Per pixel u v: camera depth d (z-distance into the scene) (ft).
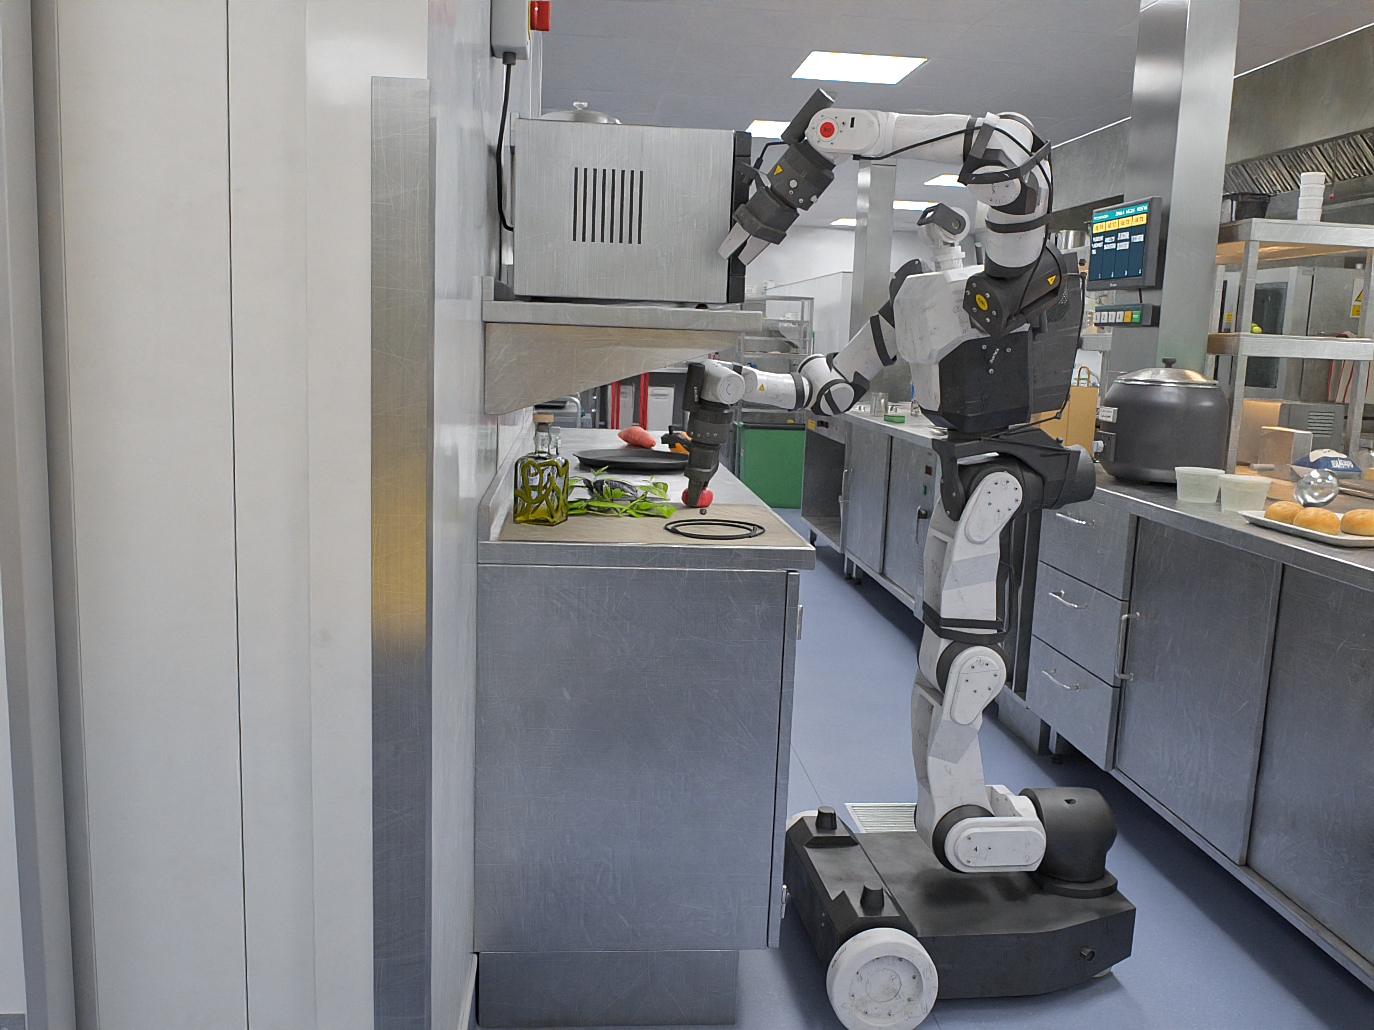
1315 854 7.321
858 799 10.498
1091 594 10.282
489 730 6.533
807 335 31.699
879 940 6.743
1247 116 17.748
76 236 3.814
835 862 7.791
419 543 4.027
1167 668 9.096
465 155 5.148
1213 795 8.389
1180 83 10.969
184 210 3.831
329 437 3.955
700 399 7.685
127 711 4.073
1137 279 11.203
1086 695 10.328
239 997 4.274
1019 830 7.417
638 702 6.583
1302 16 14.756
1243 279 10.994
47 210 3.781
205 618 4.046
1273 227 10.841
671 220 6.538
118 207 3.812
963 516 7.119
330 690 4.091
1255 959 7.909
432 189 3.939
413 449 3.975
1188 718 8.763
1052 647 11.124
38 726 3.843
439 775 4.720
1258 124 17.452
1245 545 7.789
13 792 3.822
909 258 45.003
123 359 3.888
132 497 3.961
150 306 3.869
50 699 3.930
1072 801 7.683
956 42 16.827
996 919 7.229
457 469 5.164
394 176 3.831
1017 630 12.012
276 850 4.203
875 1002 6.851
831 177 5.966
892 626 17.034
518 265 6.503
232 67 3.779
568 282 6.542
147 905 4.189
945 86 19.728
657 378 44.877
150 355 3.894
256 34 3.770
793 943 7.929
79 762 4.073
